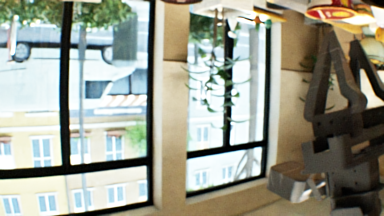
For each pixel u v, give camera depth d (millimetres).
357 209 222
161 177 2492
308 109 241
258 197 3256
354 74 281
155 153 2557
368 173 228
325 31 3621
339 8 632
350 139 201
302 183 284
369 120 272
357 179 237
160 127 2474
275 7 2959
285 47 3338
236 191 3037
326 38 245
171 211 2576
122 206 2472
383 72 2976
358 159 216
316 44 3738
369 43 991
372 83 266
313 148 212
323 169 204
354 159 215
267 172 3482
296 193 286
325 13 701
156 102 2516
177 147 2566
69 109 2145
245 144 3264
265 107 3446
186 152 2806
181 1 478
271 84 3415
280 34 3278
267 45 3392
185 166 2630
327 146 224
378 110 263
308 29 3609
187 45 2551
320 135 230
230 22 2824
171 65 2473
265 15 3006
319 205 3266
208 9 2483
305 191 285
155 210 2517
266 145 3477
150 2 2483
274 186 307
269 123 3453
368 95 3158
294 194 287
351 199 238
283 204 3373
